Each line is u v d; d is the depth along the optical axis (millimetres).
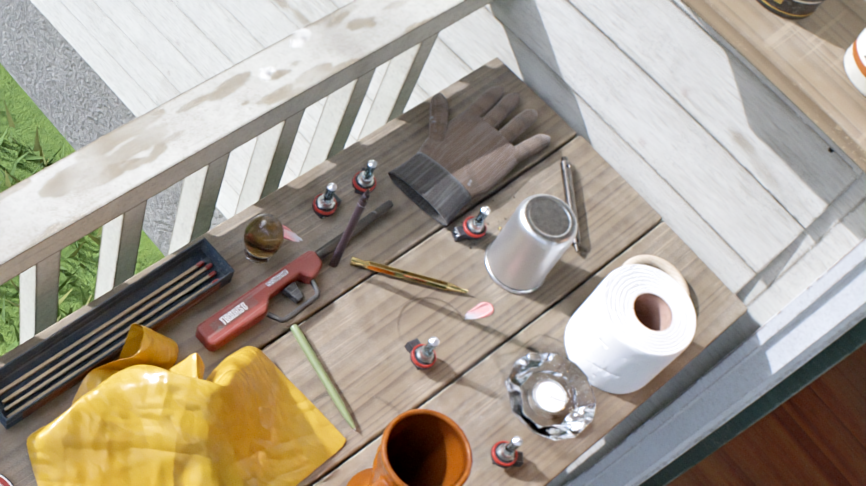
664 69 1168
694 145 1189
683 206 1250
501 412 1150
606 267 1232
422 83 1552
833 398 2000
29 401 1149
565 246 1132
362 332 1193
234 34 1919
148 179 1137
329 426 1141
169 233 2684
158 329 1193
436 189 1249
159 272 1213
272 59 1210
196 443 1081
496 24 1373
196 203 1319
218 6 1919
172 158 1149
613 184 1284
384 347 1185
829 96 860
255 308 1182
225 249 1240
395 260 1249
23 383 1164
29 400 1155
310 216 1260
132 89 2372
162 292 1213
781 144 1081
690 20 1110
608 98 1265
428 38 1333
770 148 1095
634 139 1259
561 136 1316
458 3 1254
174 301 1204
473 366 1196
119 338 1188
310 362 1171
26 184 1134
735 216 1181
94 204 1123
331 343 1187
